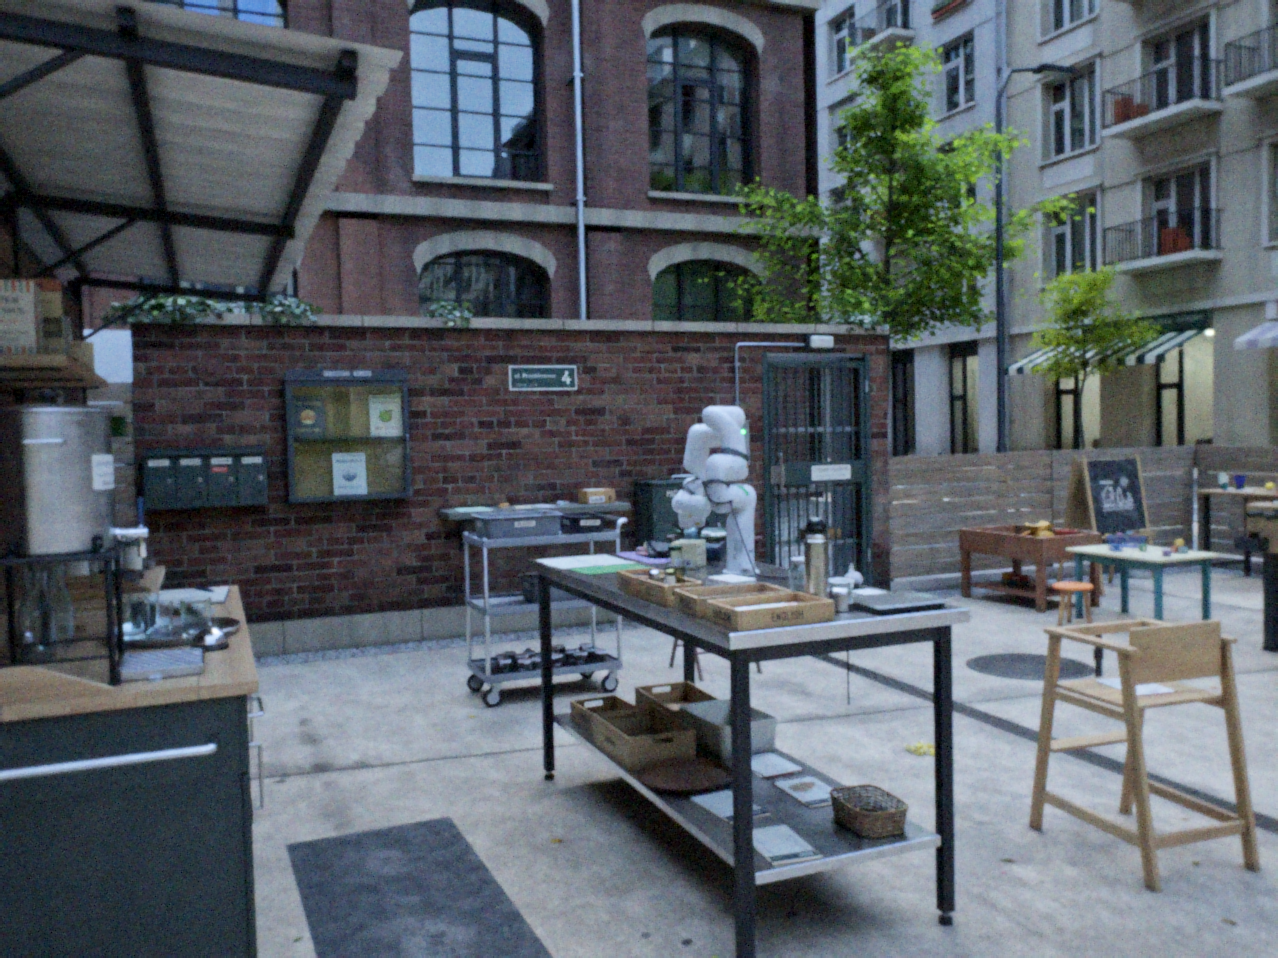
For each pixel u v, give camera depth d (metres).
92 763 2.003
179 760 2.127
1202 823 3.654
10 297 2.383
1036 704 5.238
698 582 3.097
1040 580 7.701
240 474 6.629
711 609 2.785
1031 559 7.763
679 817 3.150
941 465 8.866
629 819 3.820
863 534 8.568
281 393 6.823
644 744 3.579
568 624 7.606
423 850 3.568
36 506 2.087
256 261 4.568
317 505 6.927
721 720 4.004
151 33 2.075
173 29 2.082
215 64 2.034
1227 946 2.802
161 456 6.453
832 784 3.380
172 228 3.997
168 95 2.435
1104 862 3.352
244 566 6.765
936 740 2.950
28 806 2.026
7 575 2.262
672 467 7.902
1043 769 3.582
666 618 2.985
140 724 2.097
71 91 2.423
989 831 3.628
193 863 2.142
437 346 7.201
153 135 2.629
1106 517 8.514
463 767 4.461
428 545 7.215
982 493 9.040
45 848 2.039
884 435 8.624
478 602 5.702
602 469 7.692
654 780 3.442
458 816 3.890
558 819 3.836
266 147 2.868
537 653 5.942
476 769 4.430
